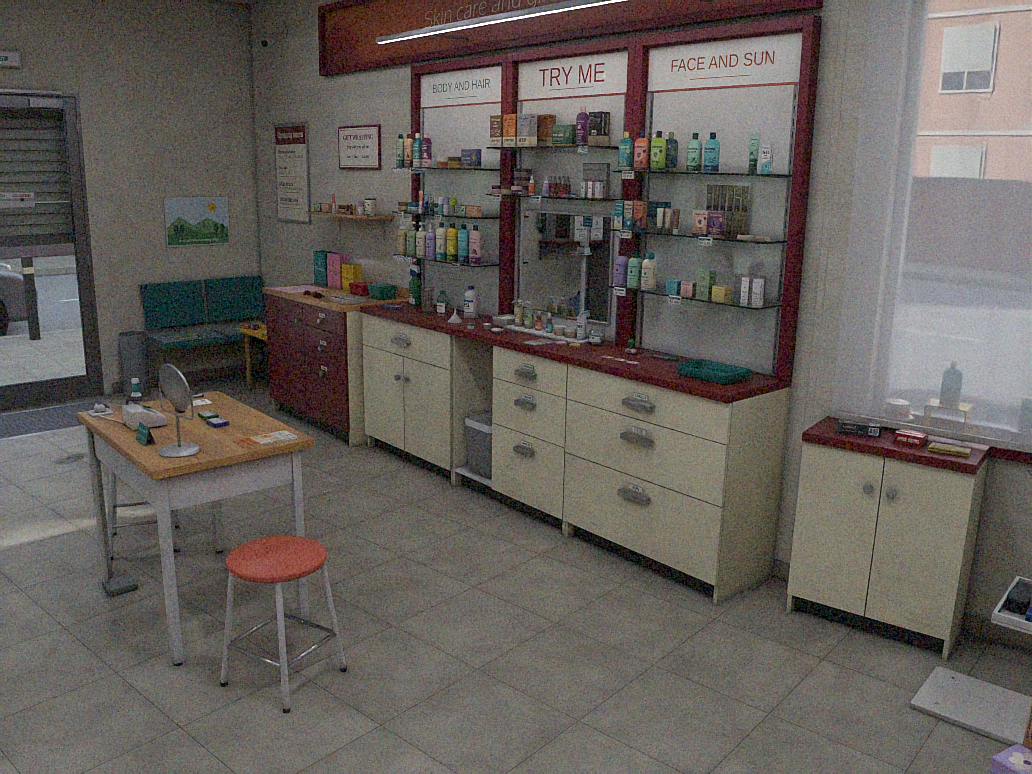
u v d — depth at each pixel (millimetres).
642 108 3973
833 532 3327
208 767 2545
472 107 4917
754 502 3626
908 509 3137
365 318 5328
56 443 5505
